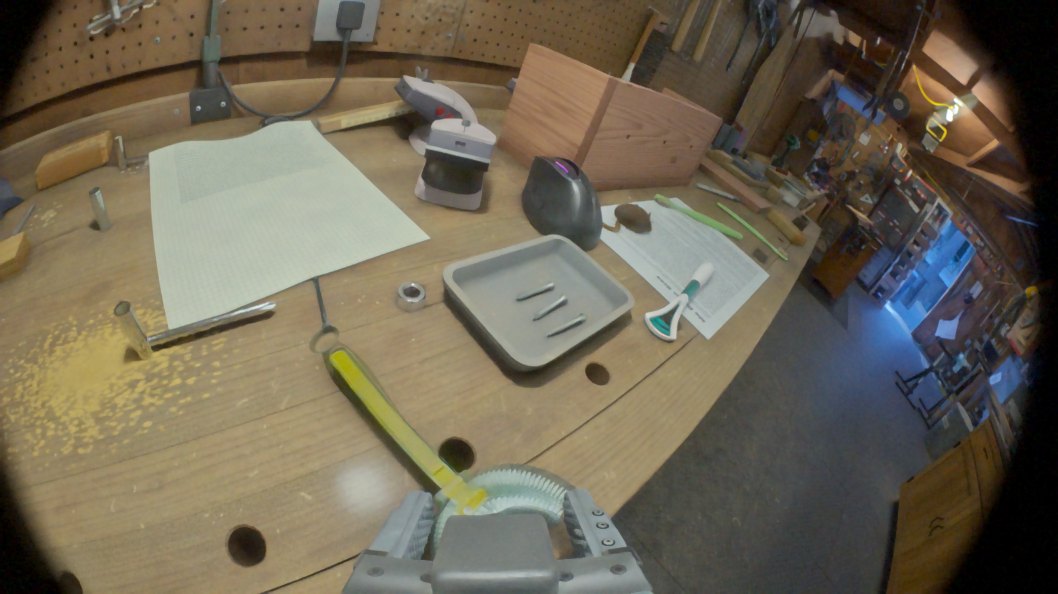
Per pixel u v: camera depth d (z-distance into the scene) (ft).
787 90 5.597
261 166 1.065
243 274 0.733
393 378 0.687
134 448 0.386
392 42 1.602
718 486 3.844
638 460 0.697
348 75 1.663
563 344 0.783
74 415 0.346
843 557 3.107
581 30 2.204
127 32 0.724
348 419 0.596
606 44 2.404
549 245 1.085
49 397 0.328
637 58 2.580
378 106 1.447
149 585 0.250
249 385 0.569
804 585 2.792
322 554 0.417
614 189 1.726
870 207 12.319
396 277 0.886
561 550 0.525
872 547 3.223
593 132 1.331
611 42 2.413
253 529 0.412
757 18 2.915
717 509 3.588
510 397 0.734
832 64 6.448
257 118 1.328
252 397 0.555
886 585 2.509
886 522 3.636
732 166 3.378
